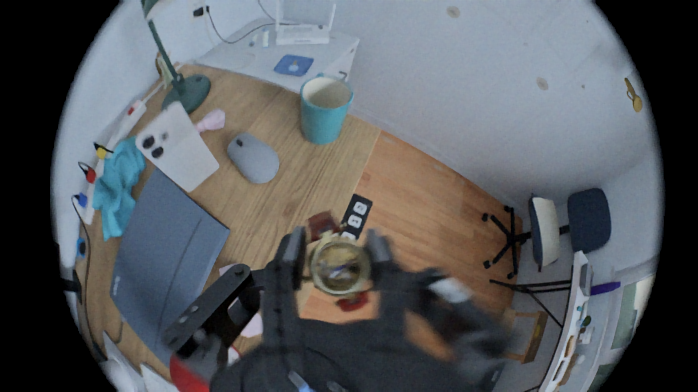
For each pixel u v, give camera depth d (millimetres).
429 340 972
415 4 539
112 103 175
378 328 55
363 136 384
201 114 315
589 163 628
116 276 146
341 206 331
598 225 571
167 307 181
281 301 62
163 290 188
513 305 1157
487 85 743
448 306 71
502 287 1207
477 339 51
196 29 344
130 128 239
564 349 335
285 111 362
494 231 1336
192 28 323
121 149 198
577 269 501
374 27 716
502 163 1122
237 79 362
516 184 1204
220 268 252
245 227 282
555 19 224
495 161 1142
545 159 876
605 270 433
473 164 1271
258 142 292
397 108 1145
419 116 1131
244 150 281
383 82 1010
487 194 1427
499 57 580
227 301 63
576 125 550
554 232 883
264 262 274
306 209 315
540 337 674
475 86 785
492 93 764
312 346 52
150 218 214
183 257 219
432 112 1062
